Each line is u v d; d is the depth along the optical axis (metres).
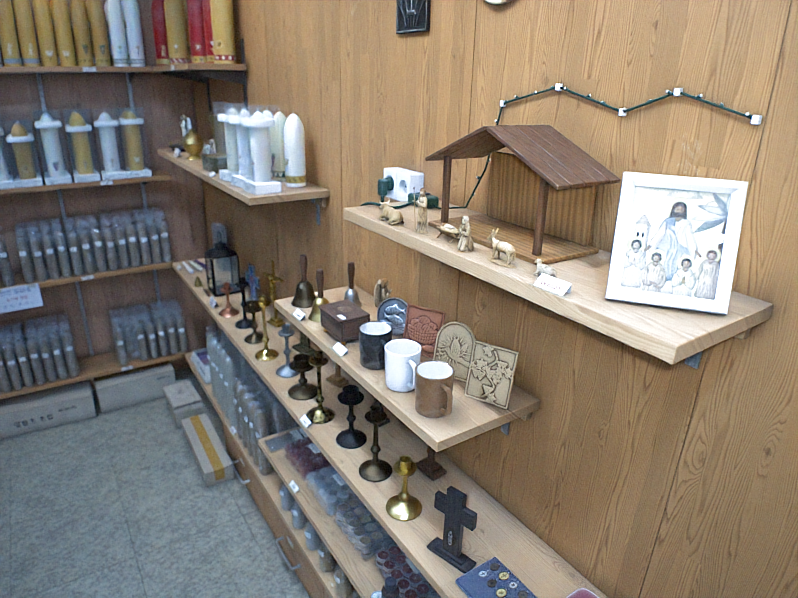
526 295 0.791
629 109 0.854
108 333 3.235
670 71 0.793
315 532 1.885
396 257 1.545
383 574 1.553
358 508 1.737
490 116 1.129
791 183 0.686
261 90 2.175
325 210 1.878
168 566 2.097
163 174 2.912
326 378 1.881
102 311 3.176
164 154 2.677
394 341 1.206
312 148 1.875
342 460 1.490
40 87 2.648
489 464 1.356
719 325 0.660
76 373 2.976
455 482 1.415
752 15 0.684
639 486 0.981
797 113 0.665
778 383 0.745
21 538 2.189
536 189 1.012
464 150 1.030
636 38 0.827
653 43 0.806
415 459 1.500
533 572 1.150
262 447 2.110
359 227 1.696
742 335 0.760
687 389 0.867
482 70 1.122
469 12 1.120
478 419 1.089
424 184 1.368
